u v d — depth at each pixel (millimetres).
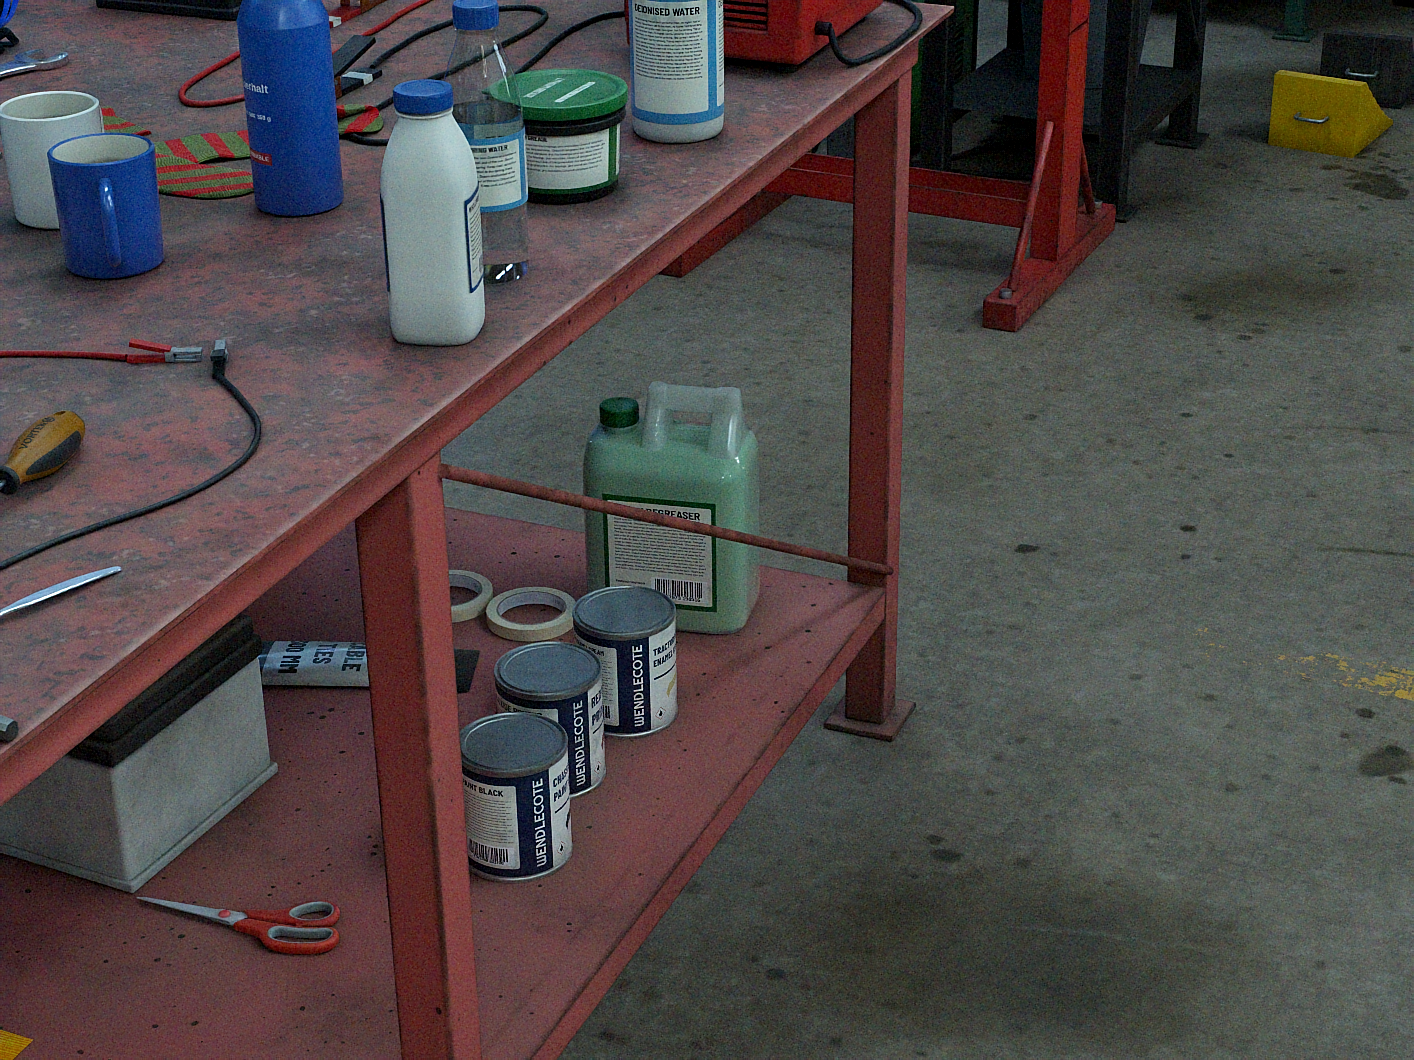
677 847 2397
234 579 1470
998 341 4072
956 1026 2459
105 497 1559
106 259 1897
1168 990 2507
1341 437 3715
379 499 1684
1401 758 2899
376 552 1771
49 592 1431
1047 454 3672
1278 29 5754
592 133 2033
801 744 2942
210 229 2011
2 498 1560
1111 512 3494
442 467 1772
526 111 2013
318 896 2329
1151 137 5050
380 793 1872
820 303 4235
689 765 2531
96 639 1393
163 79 2403
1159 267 4374
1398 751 2913
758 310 4209
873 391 2771
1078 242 4352
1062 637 3170
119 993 2198
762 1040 2442
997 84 4849
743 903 2651
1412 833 2758
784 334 4110
